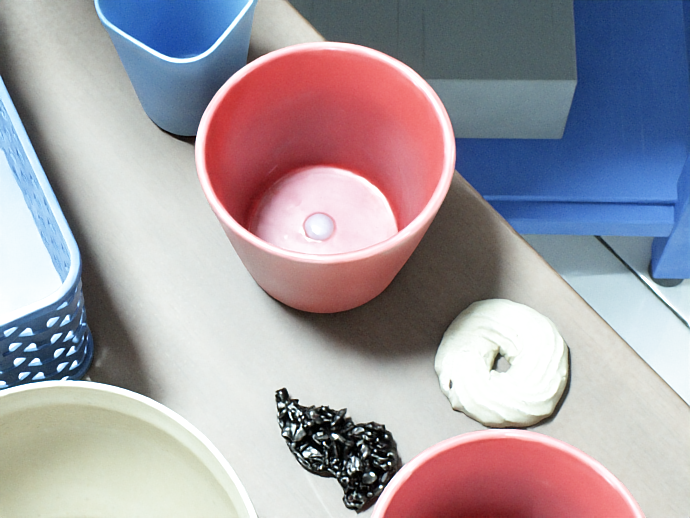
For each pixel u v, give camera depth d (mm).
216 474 711
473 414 796
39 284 852
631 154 1475
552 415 798
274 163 847
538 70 1408
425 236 843
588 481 698
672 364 1547
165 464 751
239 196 834
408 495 709
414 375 814
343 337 827
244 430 814
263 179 850
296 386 820
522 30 1425
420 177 799
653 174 1465
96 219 870
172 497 762
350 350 823
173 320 842
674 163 1467
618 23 1528
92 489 781
